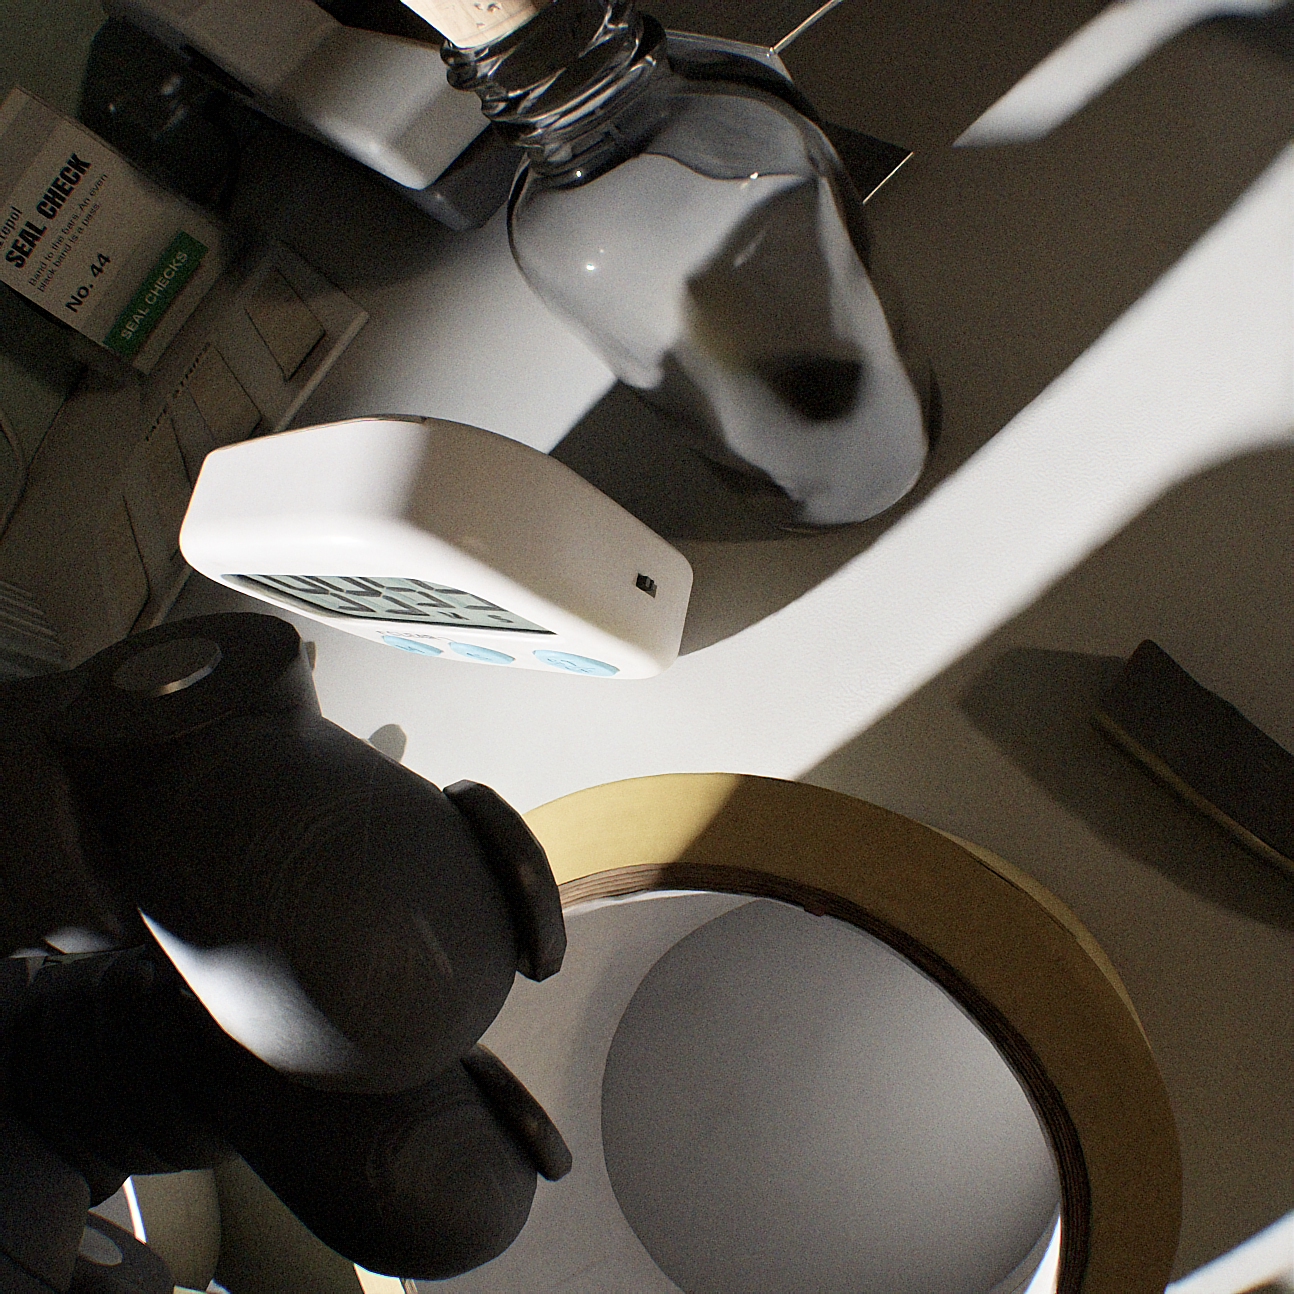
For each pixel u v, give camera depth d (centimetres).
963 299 13.1
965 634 11.7
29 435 40.9
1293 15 9.7
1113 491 11.0
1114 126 12.3
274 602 13.7
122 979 5.4
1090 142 12.5
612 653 11.7
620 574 10.8
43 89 27.3
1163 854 9.4
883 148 14.4
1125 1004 5.5
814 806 7.3
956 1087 9.8
